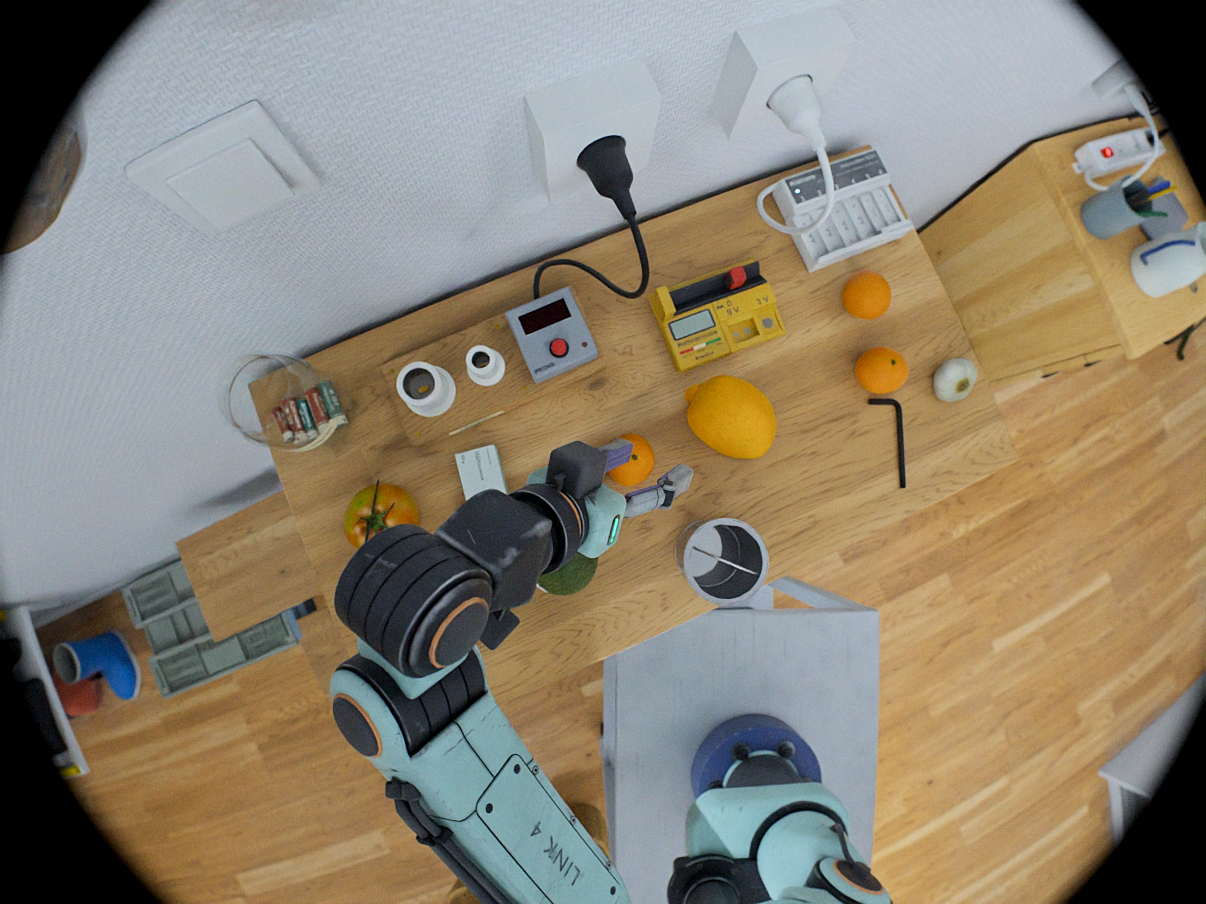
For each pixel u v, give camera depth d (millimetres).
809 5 367
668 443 575
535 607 553
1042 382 1510
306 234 397
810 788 582
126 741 1285
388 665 218
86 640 1191
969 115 677
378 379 564
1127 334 832
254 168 294
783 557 571
